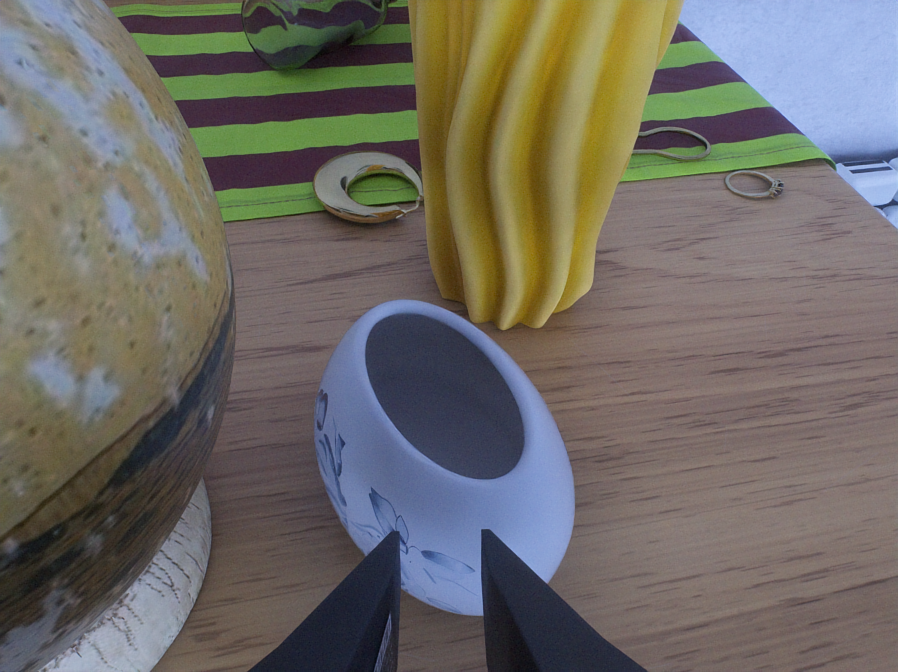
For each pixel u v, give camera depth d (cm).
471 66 15.6
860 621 16.0
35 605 8.2
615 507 17.9
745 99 33.6
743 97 33.7
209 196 10.6
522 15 14.7
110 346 7.9
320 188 26.1
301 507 17.6
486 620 10.9
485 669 15.0
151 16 38.3
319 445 15.6
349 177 26.9
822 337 22.7
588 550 17.0
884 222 27.4
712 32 72.7
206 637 15.2
